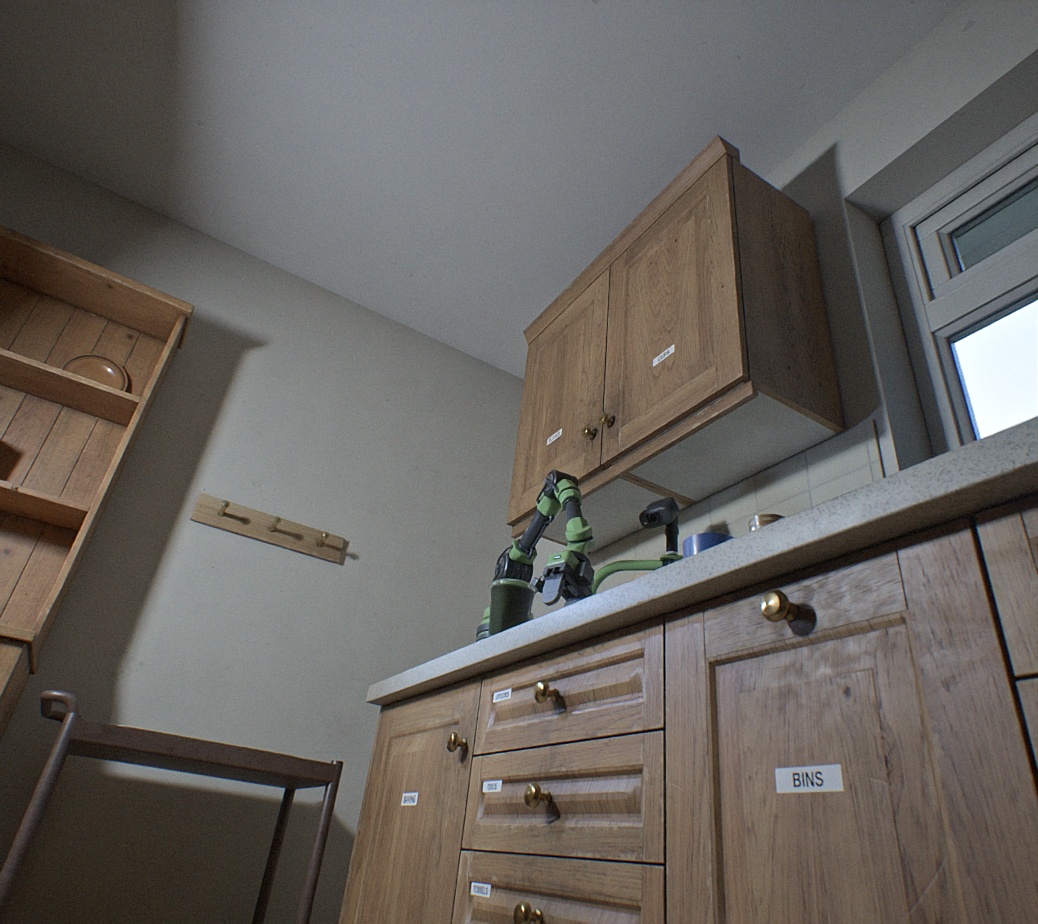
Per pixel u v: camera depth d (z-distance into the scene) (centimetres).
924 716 59.3
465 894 109.9
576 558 135.5
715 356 149.3
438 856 122.5
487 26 183.2
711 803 75.2
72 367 209.2
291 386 250.5
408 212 238.5
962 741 55.9
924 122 164.2
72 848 170.2
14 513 187.9
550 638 108.0
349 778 209.0
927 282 166.9
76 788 175.1
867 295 163.3
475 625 251.0
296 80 201.8
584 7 176.7
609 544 216.9
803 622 72.9
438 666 139.0
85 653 187.1
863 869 59.3
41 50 202.3
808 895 62.6
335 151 220.9
